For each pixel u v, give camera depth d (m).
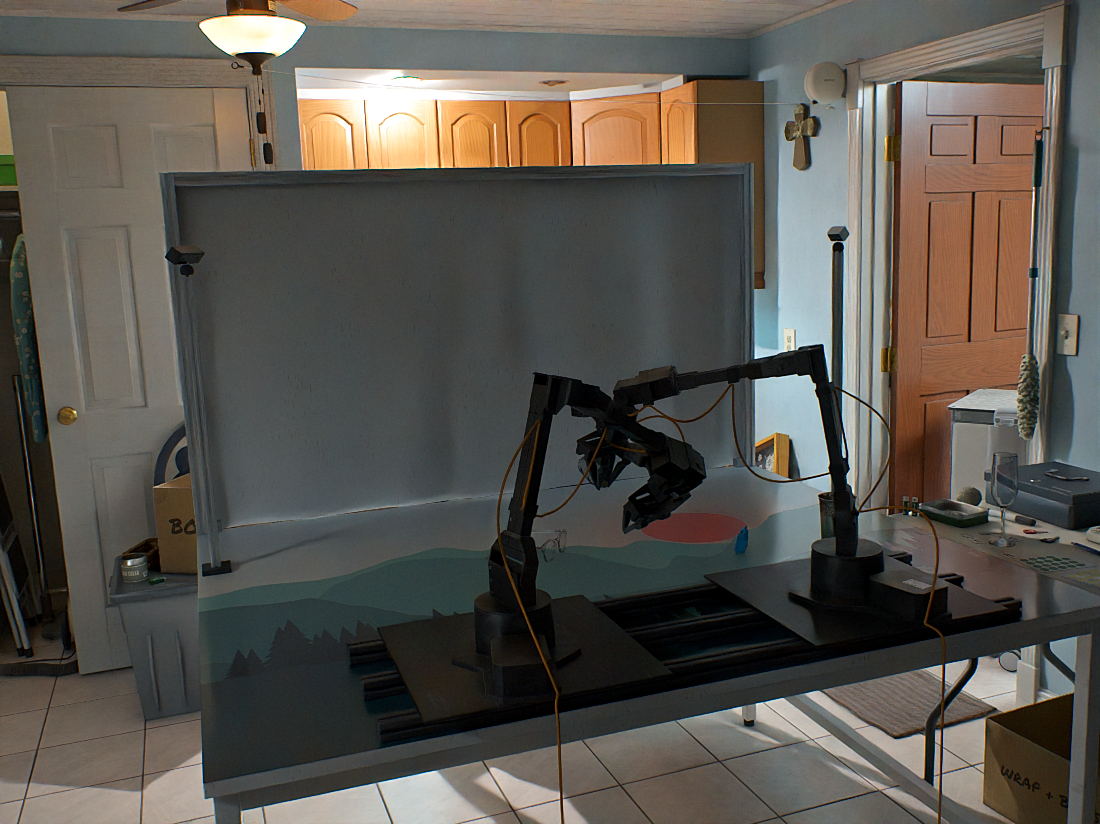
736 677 1.591
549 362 2.786
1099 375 2.777
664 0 3.551
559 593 1.998
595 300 2.805
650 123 4.361
